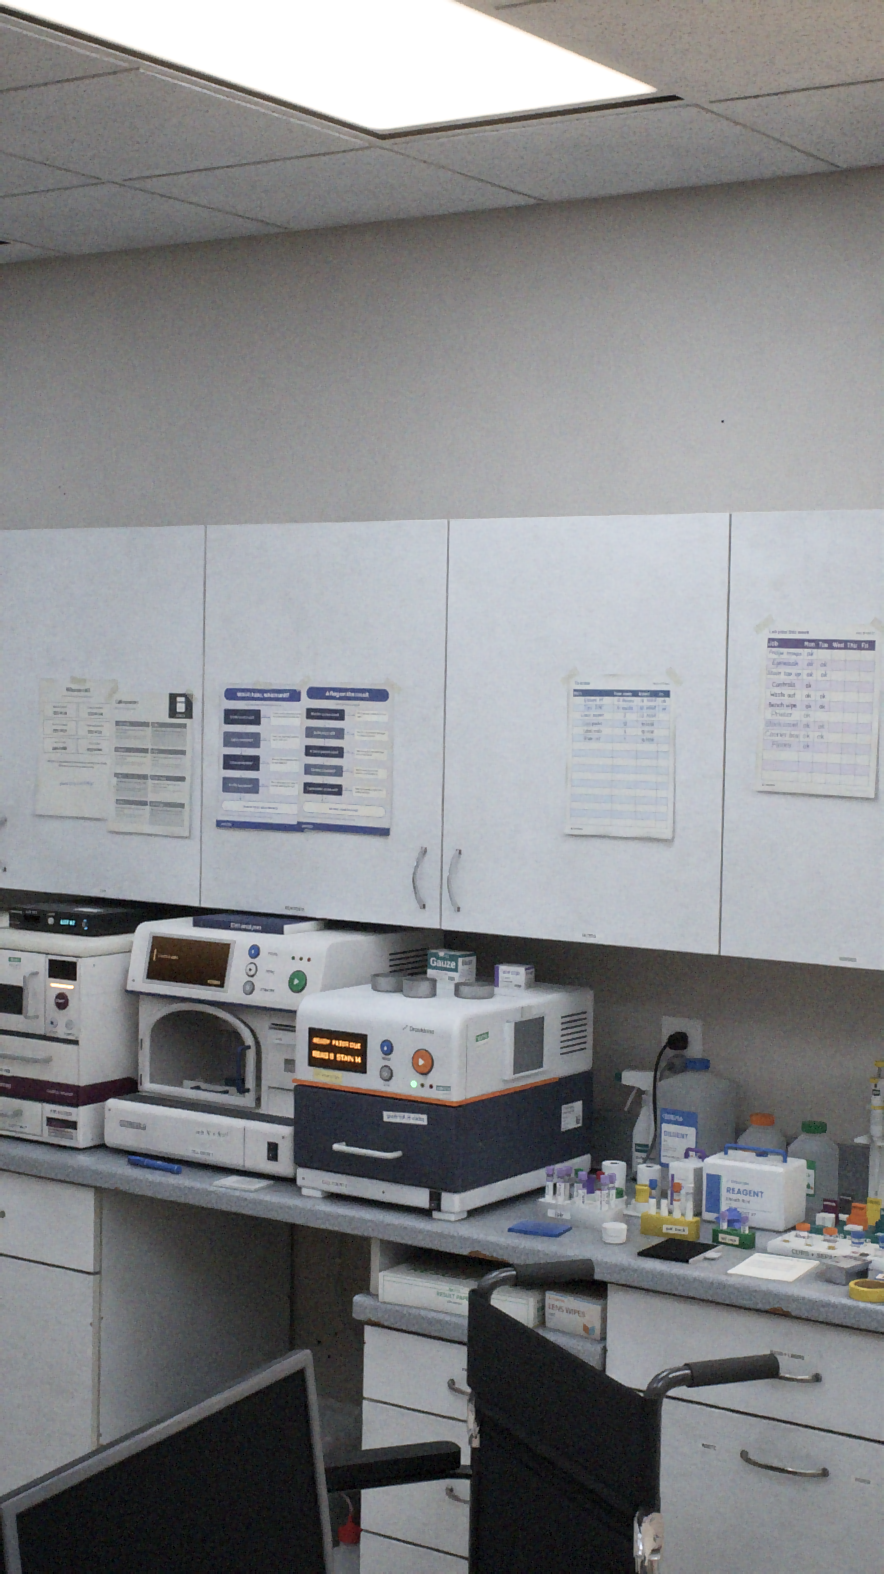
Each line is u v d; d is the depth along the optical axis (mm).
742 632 3964
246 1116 4350
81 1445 4480
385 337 4754
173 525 5081
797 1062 4290
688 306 4368
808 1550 3631
